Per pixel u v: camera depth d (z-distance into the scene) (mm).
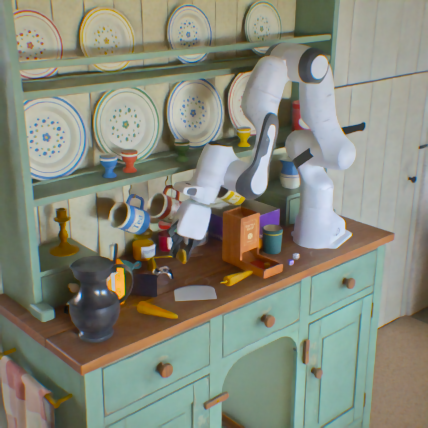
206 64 2178
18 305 1925
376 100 3001
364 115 2972
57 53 1870
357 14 2753
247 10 2330
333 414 2562
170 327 1813
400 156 3254
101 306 1699
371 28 2838
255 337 2106
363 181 3105
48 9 1850
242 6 2310
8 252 1902
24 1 1801
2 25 1612
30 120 1888
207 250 2297
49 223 2022
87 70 1975
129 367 1777
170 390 1910
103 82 1831
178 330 1834
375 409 2927
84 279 1674
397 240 3444
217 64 2181
